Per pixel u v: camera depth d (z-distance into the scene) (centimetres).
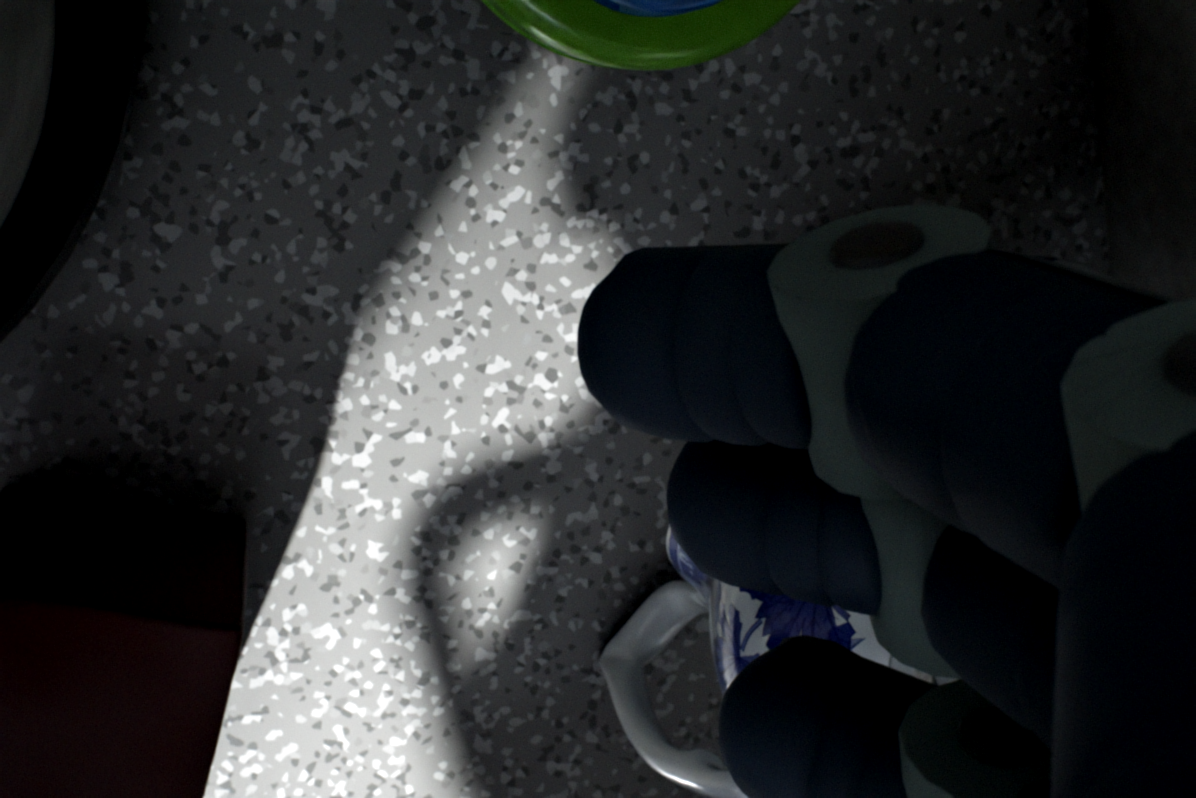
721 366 7.5
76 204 25.8
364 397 30.5
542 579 32.9
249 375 29.7
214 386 29.6
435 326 30.4
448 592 32.4
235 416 29.9
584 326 8.1
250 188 28.6
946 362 6.2
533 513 32.3
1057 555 5.7
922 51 31.4
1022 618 7.2
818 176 31.7
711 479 8.9
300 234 29.1
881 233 7.2
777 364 7.2
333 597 31.7
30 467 29.1
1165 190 31.6
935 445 6.2
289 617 31.6
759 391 7.3
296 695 32.2
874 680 9.2
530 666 33.5
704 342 7.5
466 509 31.9
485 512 32.0
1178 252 31.8
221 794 32.4
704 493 8.9
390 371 30.5
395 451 31.0
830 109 31.3
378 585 31.9
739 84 30.6
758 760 9.1
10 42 20.5
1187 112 30.0
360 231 29.4
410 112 29.0
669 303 7.7
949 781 8.2
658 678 34.5
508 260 30.4
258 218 28.8
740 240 31.7
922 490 6.5
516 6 21.5
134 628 25.3
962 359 6.1
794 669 9.3
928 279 6.6
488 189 29.9
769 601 24.0
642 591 33.7
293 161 28.7
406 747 33.3
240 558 28.6
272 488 30.6
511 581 32.7
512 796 34.4
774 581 8.9
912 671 22.7
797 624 23.6
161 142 27.9
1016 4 31.7
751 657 24.2
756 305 7.3
